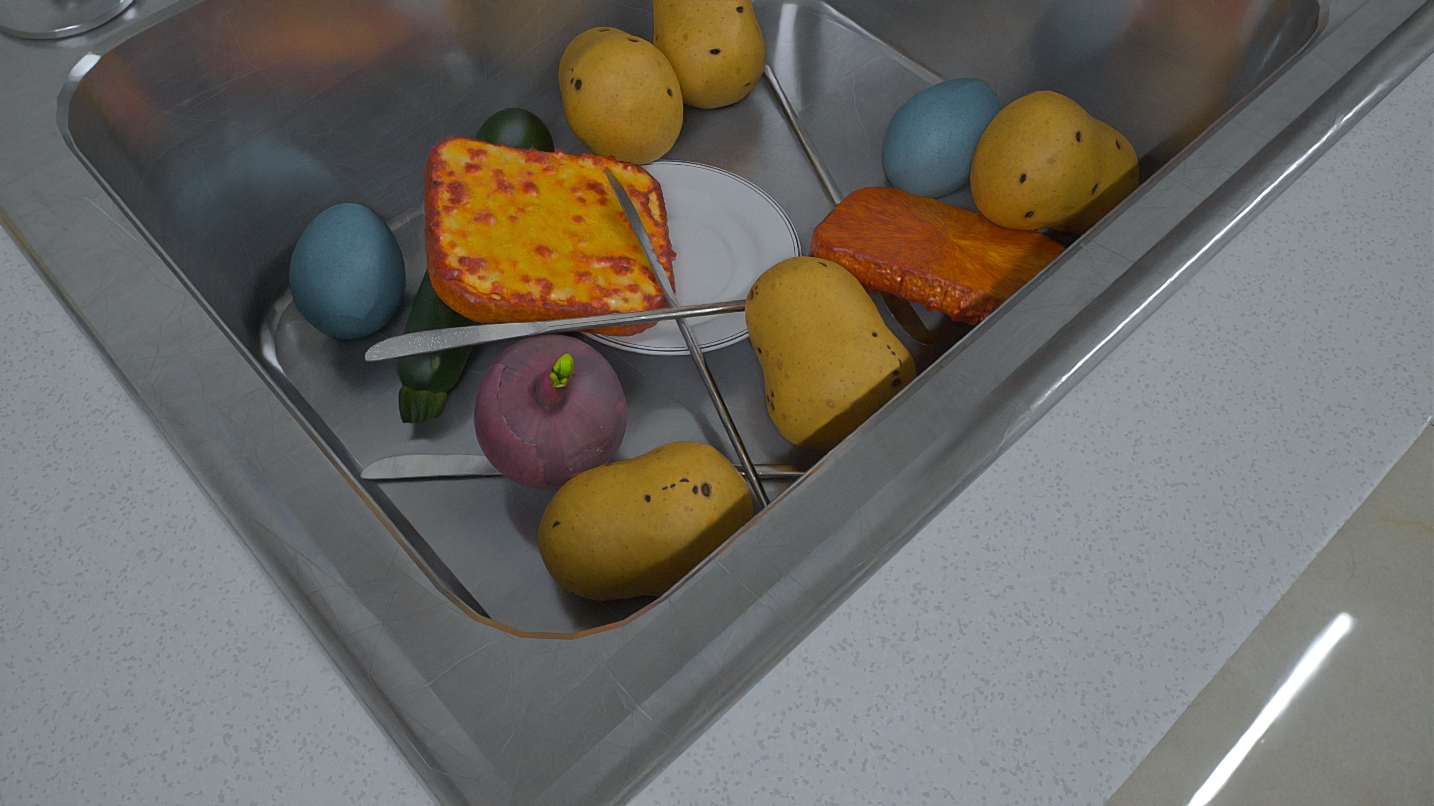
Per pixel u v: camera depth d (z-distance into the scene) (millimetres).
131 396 365
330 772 300
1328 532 336
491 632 319
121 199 456
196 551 336
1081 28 586
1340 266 391
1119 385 365
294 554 331
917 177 601
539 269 530
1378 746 1160
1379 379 366
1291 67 442
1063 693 310
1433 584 1256
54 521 341
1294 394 363
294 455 351
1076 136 549
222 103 510
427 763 298
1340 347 373
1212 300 384
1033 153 550
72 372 371
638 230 558
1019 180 557
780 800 296
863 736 304
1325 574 1264
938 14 657
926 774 299
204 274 535
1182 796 1135
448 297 515
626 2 652
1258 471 348
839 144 658
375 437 553
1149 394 363
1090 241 395
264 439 354
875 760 301
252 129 529
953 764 300
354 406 562
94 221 404
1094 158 555
